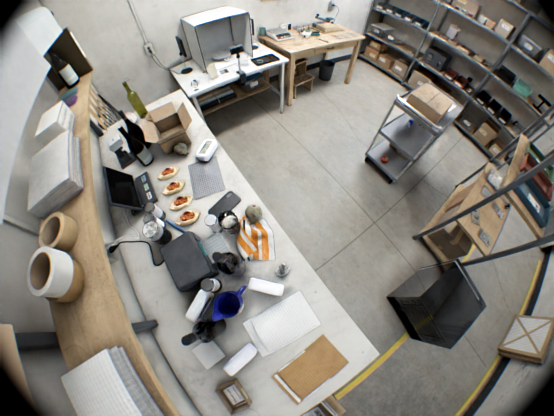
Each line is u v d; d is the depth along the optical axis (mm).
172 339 667
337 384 599
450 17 1851
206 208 930
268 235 865
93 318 297
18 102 206
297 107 2565
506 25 1162
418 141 1685
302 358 647
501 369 1035
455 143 2385
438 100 1253
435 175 2113
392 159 2010
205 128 1168
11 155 174
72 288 295
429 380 1167
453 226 1469
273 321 707
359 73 3055
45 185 366
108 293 324
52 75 637
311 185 2025
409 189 2019
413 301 1175
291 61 1971
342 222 1850
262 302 750
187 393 568
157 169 1033
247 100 2632
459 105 1472
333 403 929
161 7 1278
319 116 2490
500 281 1510
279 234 879
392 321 1440
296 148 2238
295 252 843
